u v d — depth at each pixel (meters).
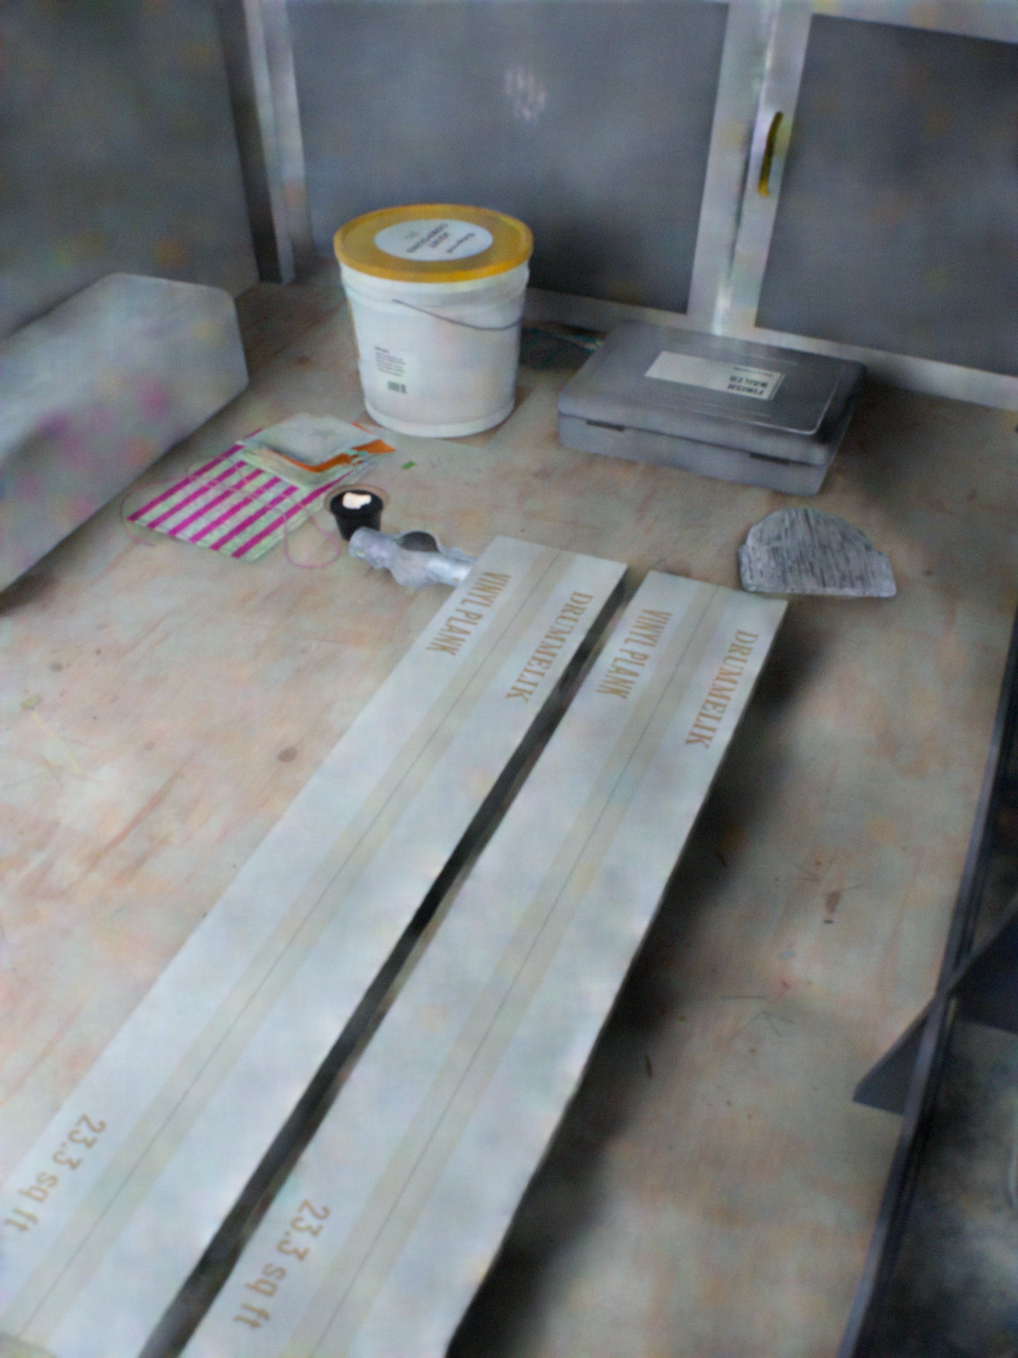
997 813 1.025
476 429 1.991
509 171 2.066
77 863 1.325
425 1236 0.955
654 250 2.096
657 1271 1.001
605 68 1.852
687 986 1.222
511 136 2.009
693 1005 1.205
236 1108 1.038
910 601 1.690
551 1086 1.061
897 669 1.583
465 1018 1.112
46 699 1.517
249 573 1.712
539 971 1.152
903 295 1.994
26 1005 1.188
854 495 1.884
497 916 1.199
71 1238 0.944
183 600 1.666
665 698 1.435
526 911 1.204
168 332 1.813
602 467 1.928
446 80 1.962
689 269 2.102
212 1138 1.016
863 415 2.069
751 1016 1.195
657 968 1.238
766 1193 1.056
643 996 1.212
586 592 1.580
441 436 1.983
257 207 2.279
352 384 2.114
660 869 1.246
